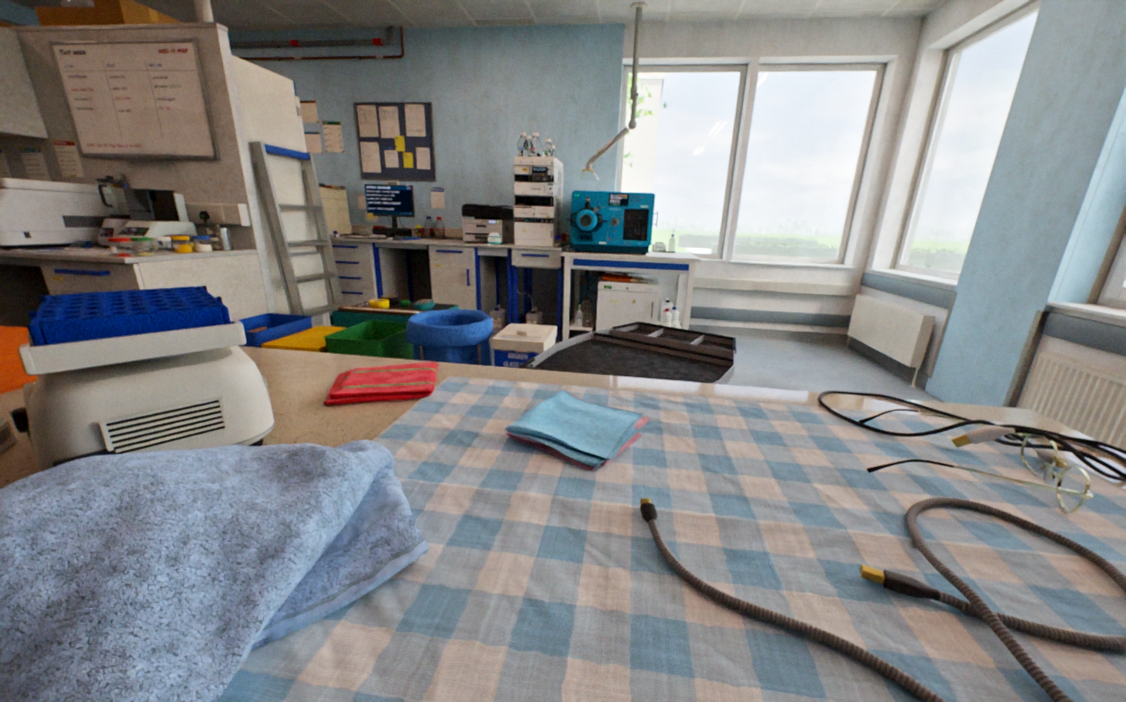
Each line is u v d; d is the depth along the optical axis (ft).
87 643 0.622
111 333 1.054
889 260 13.144
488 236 12.899
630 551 0.980
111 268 6.397
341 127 14.685
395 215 14.382
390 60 13.854
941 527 1.096
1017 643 0.756
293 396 1.750
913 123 12.050
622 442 1.421
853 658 0.751
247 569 0.770
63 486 0.804
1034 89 8.031
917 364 10.426
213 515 0.828
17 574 0.674
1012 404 8.072
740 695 0.686
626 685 0.695
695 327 14.984
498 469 1.283
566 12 12.159
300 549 0.818
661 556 0.969
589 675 0.708
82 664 0.604
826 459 1.407
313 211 9.652
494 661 0.725
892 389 10.389
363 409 1.656
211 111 7.714
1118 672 0.744
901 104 12.310
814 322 14.314
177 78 7.585
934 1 10.897
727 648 0.762
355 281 13.714
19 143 8.428
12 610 0.642
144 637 0.644
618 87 13.177
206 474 0.920
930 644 0.783
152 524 0.768
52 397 1.006
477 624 0.787
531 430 1.403
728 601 0.837
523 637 0.769
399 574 0.894
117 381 1.074
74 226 7.473
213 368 1.202
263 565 0.778
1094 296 7.376
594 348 4.582
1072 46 7.369
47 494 0.780
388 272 14.413
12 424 1.449
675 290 14.719
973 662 0.753
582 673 0.711
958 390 9.326
